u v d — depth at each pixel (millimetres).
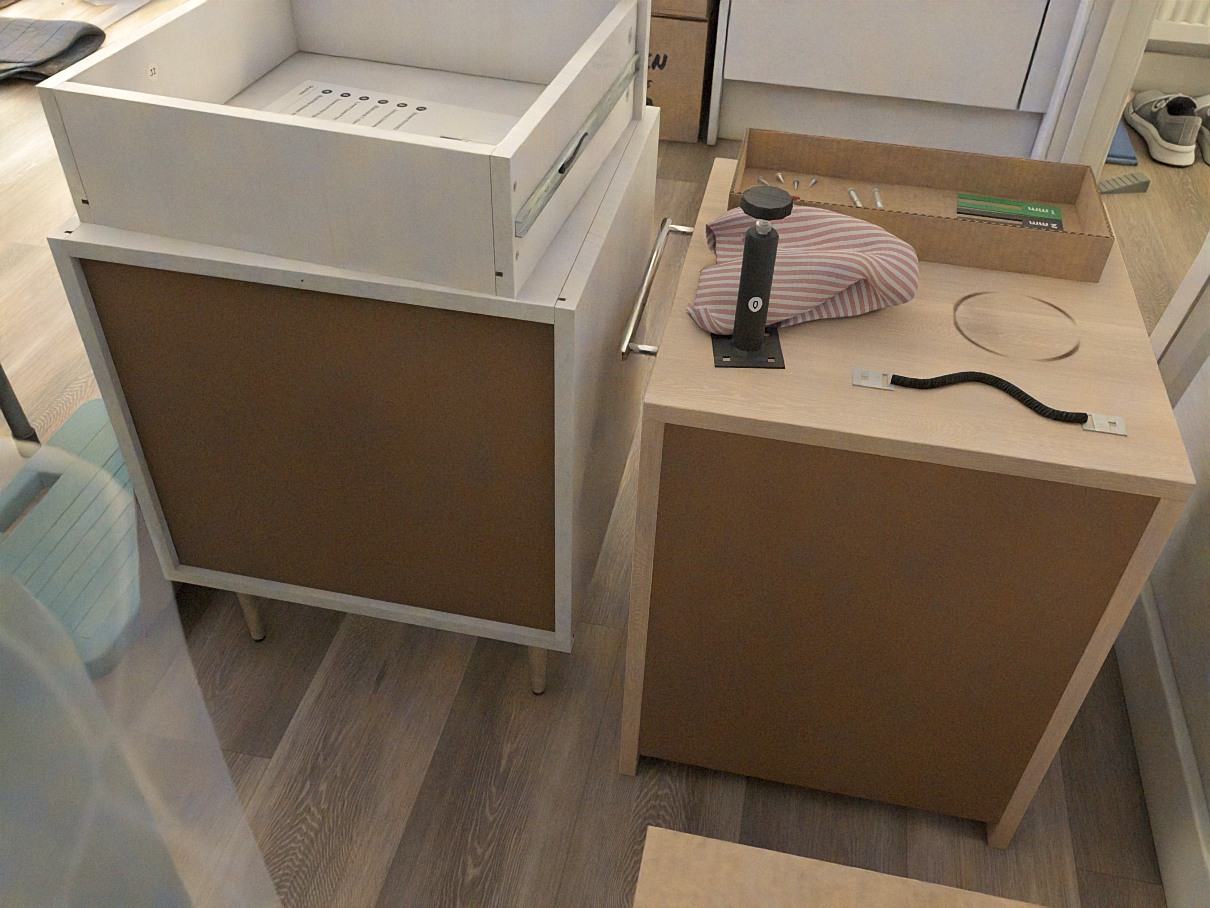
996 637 893
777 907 511
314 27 1106
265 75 1077
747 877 523
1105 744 1178
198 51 967
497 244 785
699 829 1086
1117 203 2178
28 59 2471
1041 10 2024
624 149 1020
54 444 1465
